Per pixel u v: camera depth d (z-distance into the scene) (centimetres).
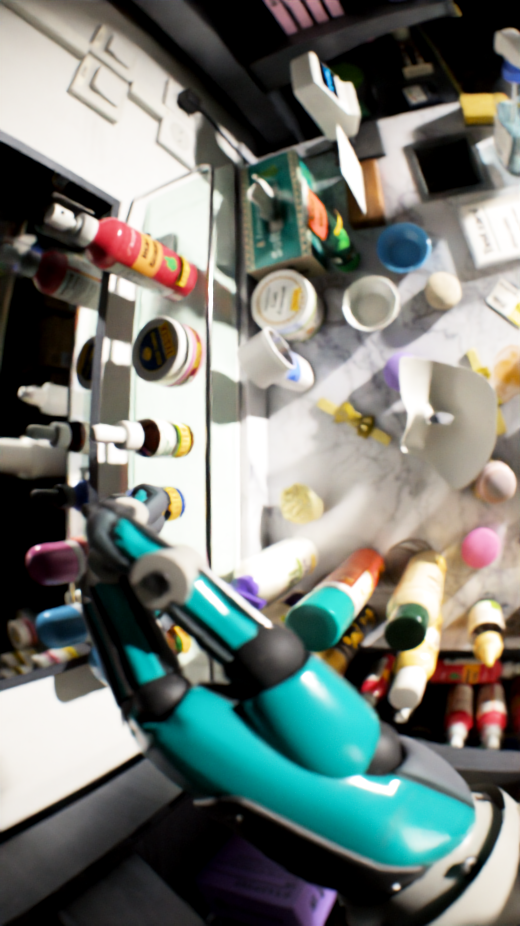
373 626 43.1
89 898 8.1
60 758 20.9
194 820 19.1
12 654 20.7
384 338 54.7
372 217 56.0
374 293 56.3
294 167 60.6
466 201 50.4
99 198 36.9
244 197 65.0
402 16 41.3
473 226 48.4
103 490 35.2
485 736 27.4
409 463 48.9
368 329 53.5
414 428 48.3
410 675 26.6
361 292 57.0
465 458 43.0
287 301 56.8
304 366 56.8
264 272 61.5
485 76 129.2
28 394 28.0
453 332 49.0
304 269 60.5
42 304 30.2
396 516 48.0
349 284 59.4
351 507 51.9
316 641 29.3
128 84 44.4
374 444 52.3
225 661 5.0
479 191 49.1
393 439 50.9
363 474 52.2
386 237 55.4
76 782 20.8
